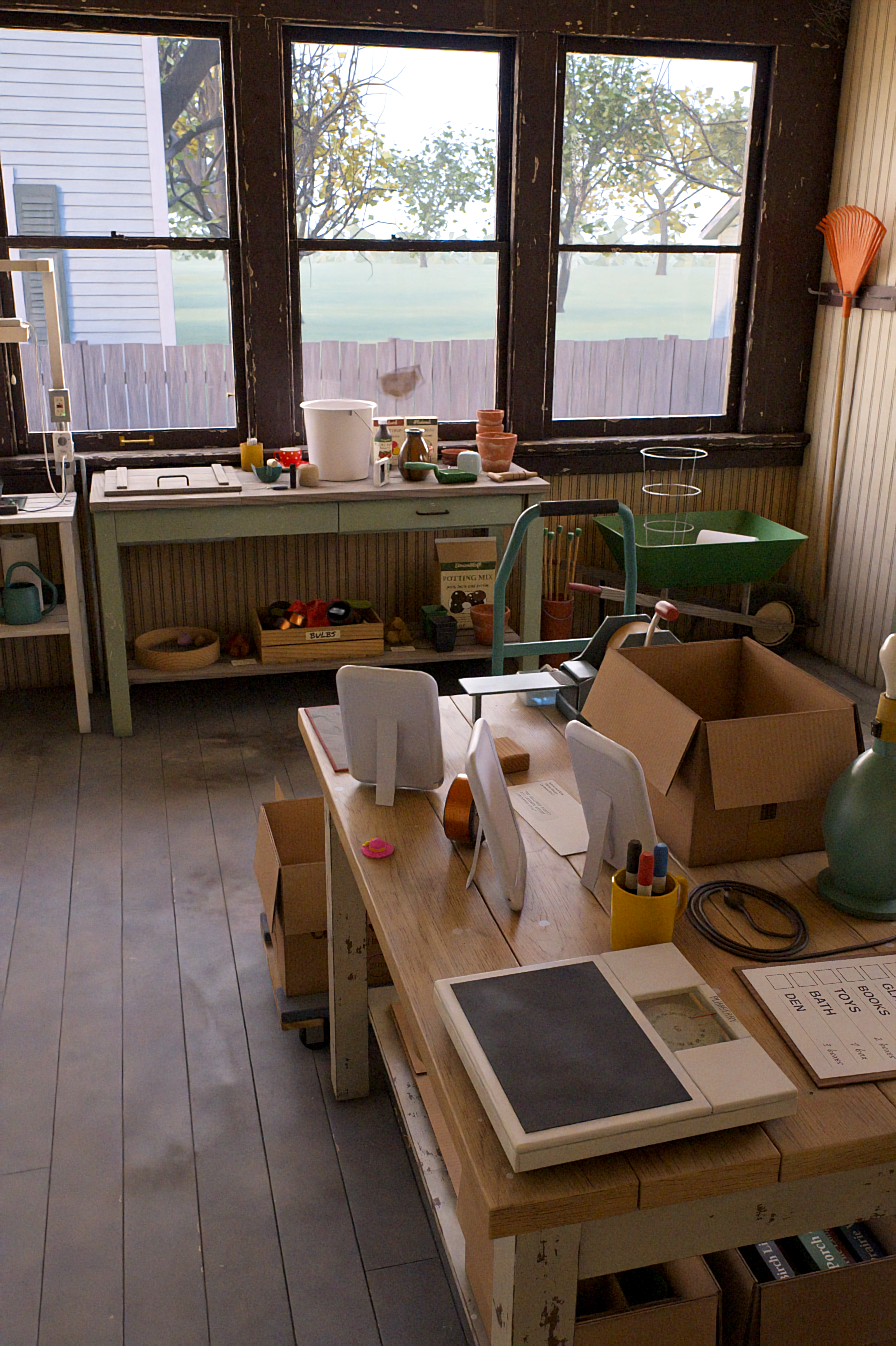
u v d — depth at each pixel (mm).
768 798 1647
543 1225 1125
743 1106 1176
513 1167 1123
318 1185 2258
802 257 4954
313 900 2502
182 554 4724
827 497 5007
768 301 4981
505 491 4321
